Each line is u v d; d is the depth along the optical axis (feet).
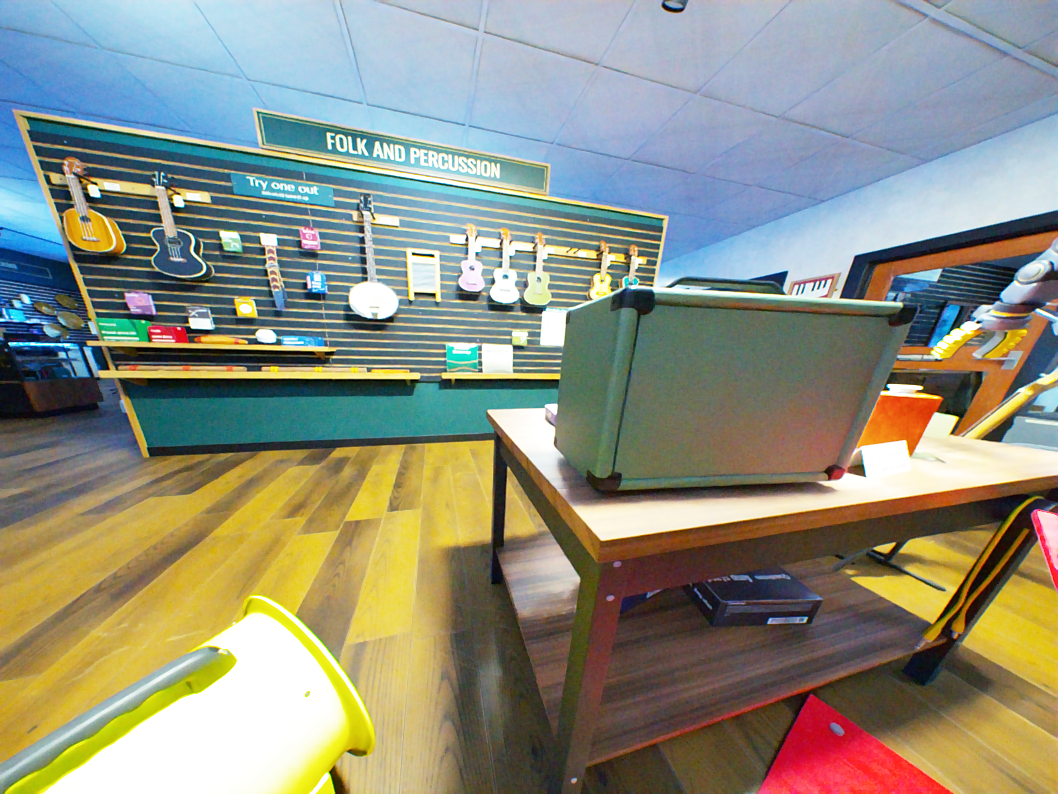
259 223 5.652
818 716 2.025
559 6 4.202
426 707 2.048
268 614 1.619
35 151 4.704
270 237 5.619
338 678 1.422
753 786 1.711
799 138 6.590
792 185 8.381
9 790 0.972
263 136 5.428
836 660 1.964
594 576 1.029
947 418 2.064
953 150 6.837
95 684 2.133
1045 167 5.877
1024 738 1.964
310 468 6.016
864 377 1.073
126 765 1.038
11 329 16.201
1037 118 5.890
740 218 10.441
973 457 1.701
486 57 4.960
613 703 1.689
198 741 1.128
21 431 7.930
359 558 3.480
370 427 7.371
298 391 6.733
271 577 3.160
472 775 1.726
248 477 5.533
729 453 1.098
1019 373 6.170
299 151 5.606
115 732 1.117
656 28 4.452
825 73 5.082
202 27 4.607
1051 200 5.831
